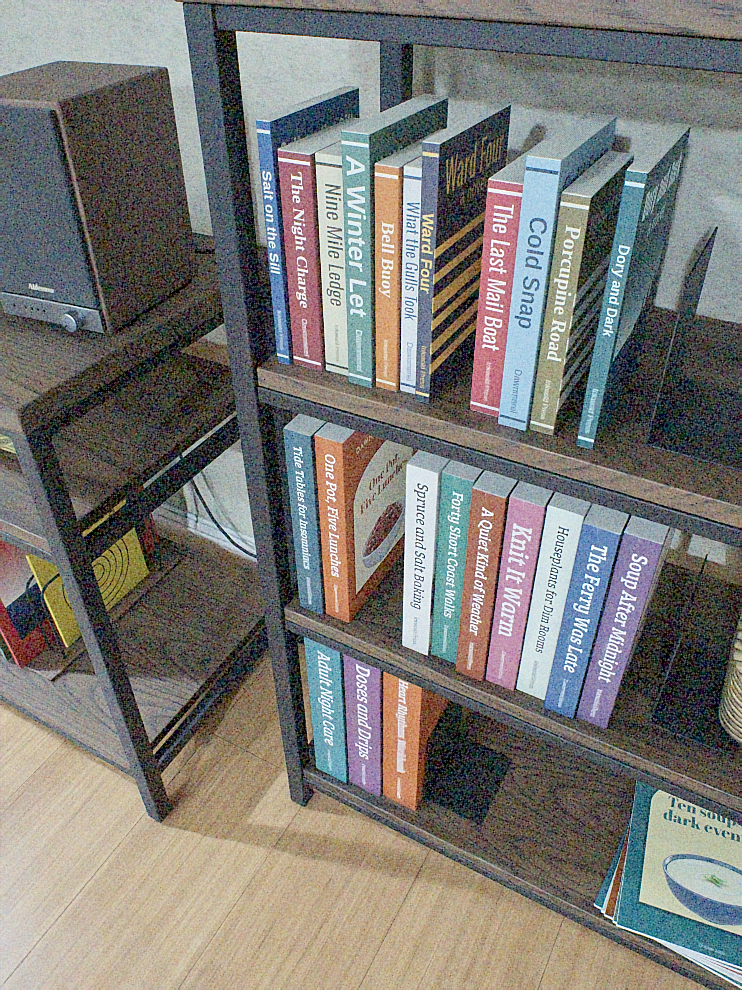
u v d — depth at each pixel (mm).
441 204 530
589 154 520
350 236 571
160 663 1167
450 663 797
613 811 1007
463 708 1083
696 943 855
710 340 705
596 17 396
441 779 1045
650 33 394
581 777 1046
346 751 1002
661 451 570
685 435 583
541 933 983
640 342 627
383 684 882
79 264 709
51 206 682
